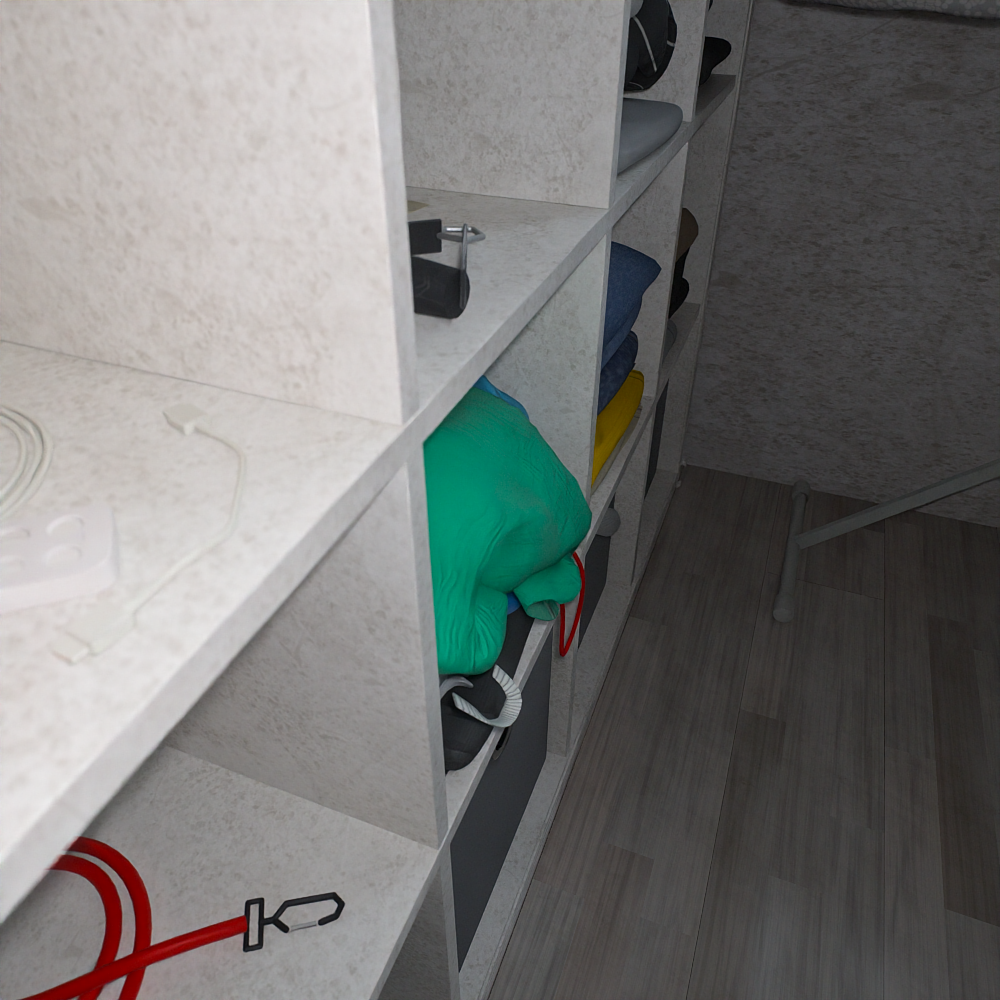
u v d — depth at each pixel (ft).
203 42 0.944
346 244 1.025
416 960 2.231
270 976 1.614
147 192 1.097
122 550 0.937
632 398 3.200
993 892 3.025
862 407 4.729
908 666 3.936
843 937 2.891
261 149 0.995
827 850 3.160
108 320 1.265
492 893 2.895
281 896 1.746
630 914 2.956
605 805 3.319
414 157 2.138
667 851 3.156
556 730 3.282
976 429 4.555
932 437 4.674
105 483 1.047
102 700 0.758
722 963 2.819
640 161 2.422
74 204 1.158
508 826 2.911
